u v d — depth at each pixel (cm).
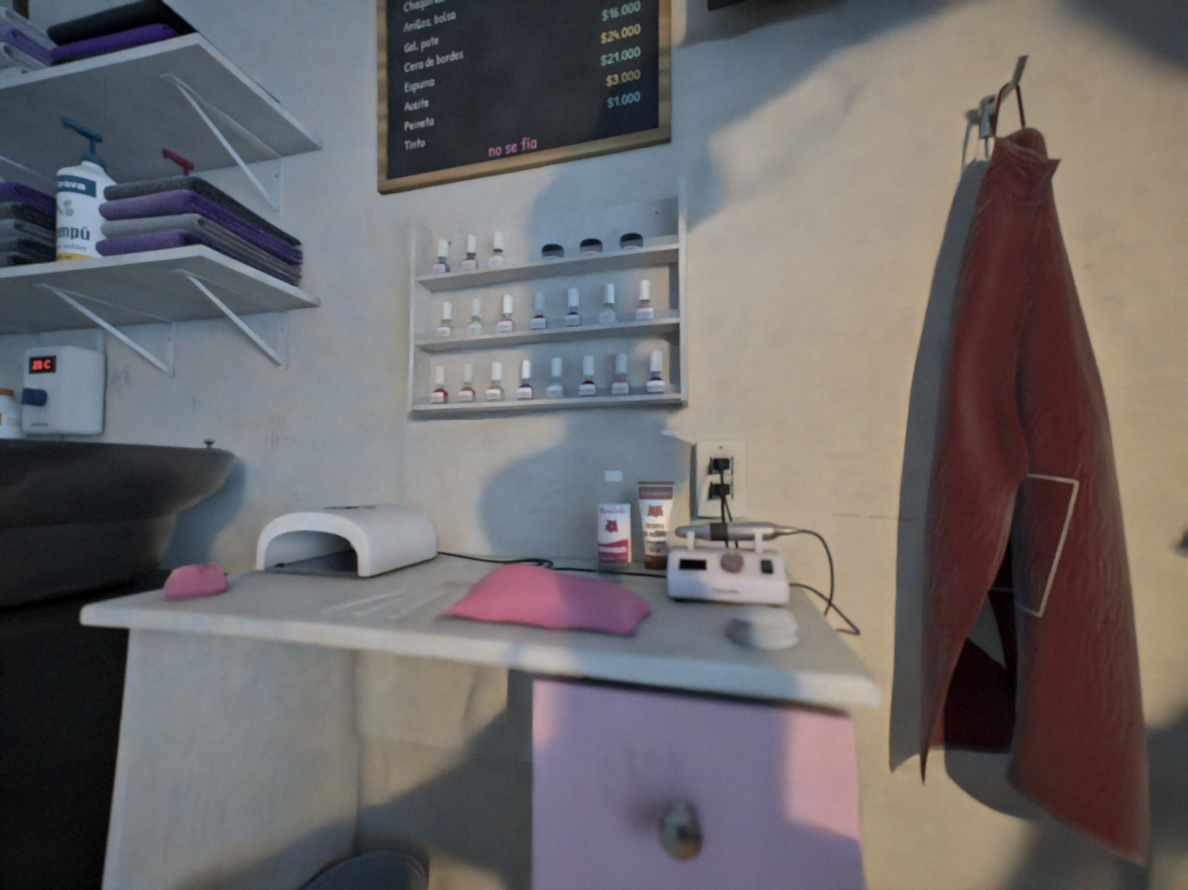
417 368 88.7
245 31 109.8
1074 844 64.9
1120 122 67.0
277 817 75.2
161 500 79.4
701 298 80.4
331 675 85.1
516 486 87.7
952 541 61.7
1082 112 68.1
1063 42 69.1
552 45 88.9
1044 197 61.9
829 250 75.4
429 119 95.3
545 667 40.1
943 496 63.1
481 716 83.3
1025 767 57.1
